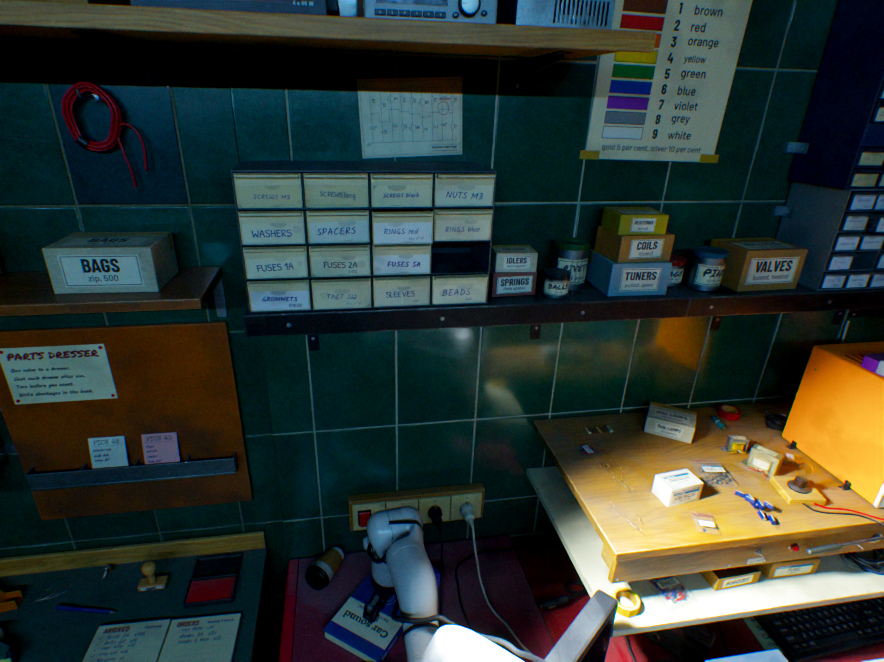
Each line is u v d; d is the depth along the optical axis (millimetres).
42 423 1148
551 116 1071
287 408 1246
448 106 1029
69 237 950
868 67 1018
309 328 995
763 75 1109
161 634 1150
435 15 743
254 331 979
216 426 1221
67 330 1075
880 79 996
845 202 1092
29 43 885
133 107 948
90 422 1165
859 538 1092
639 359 1358
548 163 1110
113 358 1115
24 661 1102
